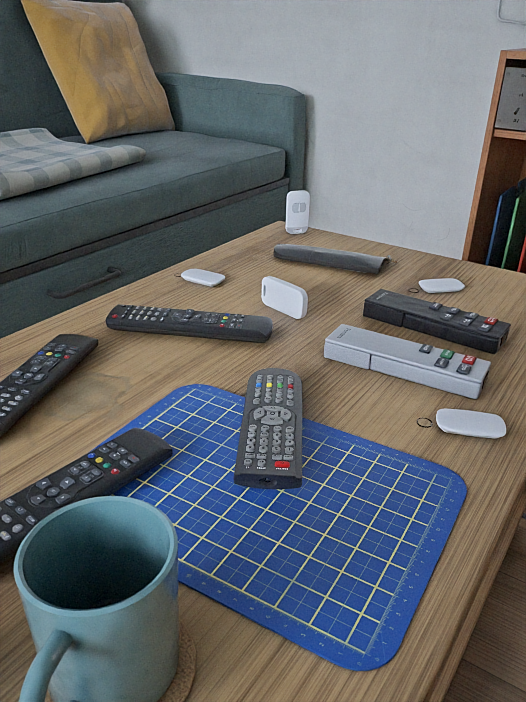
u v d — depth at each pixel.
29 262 1.306
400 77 1.926
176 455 0.542
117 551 0.370
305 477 0.521
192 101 2.191
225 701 0.351
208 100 2.153
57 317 0.784
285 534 0.463
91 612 0.285
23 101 1.934
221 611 0.404
